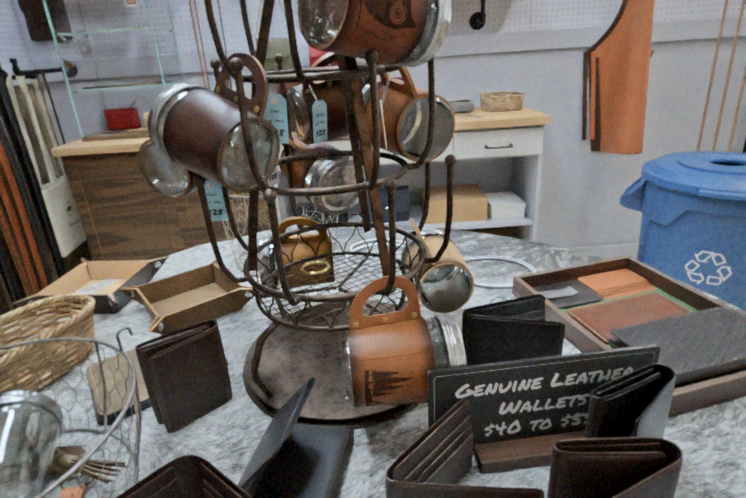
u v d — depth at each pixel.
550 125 2.504
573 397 0.476
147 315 0.807
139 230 2.235
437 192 2.423
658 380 0.437
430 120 0.525
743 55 2.396
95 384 0.618
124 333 0.758
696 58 2.396
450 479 0.446
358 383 0.460
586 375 0.467
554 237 2.748
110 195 2.168
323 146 0.682
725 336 0.582
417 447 0.399
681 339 0.582
